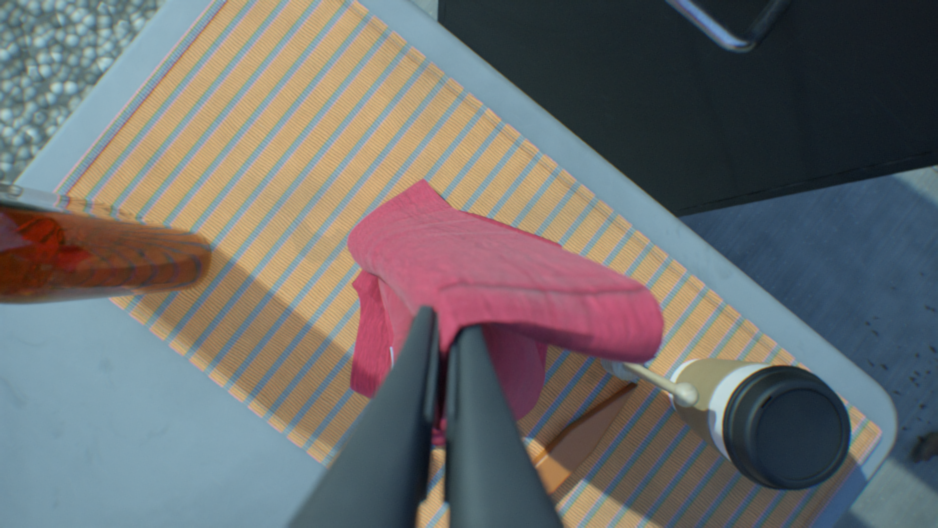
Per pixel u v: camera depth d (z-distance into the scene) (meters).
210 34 0.372
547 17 0.529
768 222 1.155
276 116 0.374
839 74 0.350
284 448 0.377
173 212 0.370
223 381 0.371
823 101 0.379
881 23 0.301
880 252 1.167
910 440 1.168
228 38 0.372
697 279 0.387
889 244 1.168
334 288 0.375
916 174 1.171
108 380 0.371
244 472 0.375
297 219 0.374
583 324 0.106
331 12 0.376
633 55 0.486
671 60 0.455
